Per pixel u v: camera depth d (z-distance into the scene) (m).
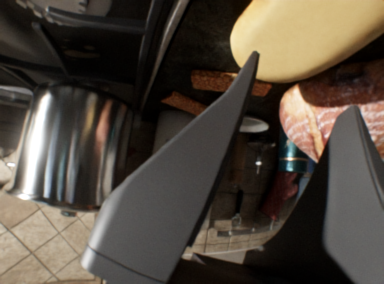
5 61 0.200
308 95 0.198
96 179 0.268
